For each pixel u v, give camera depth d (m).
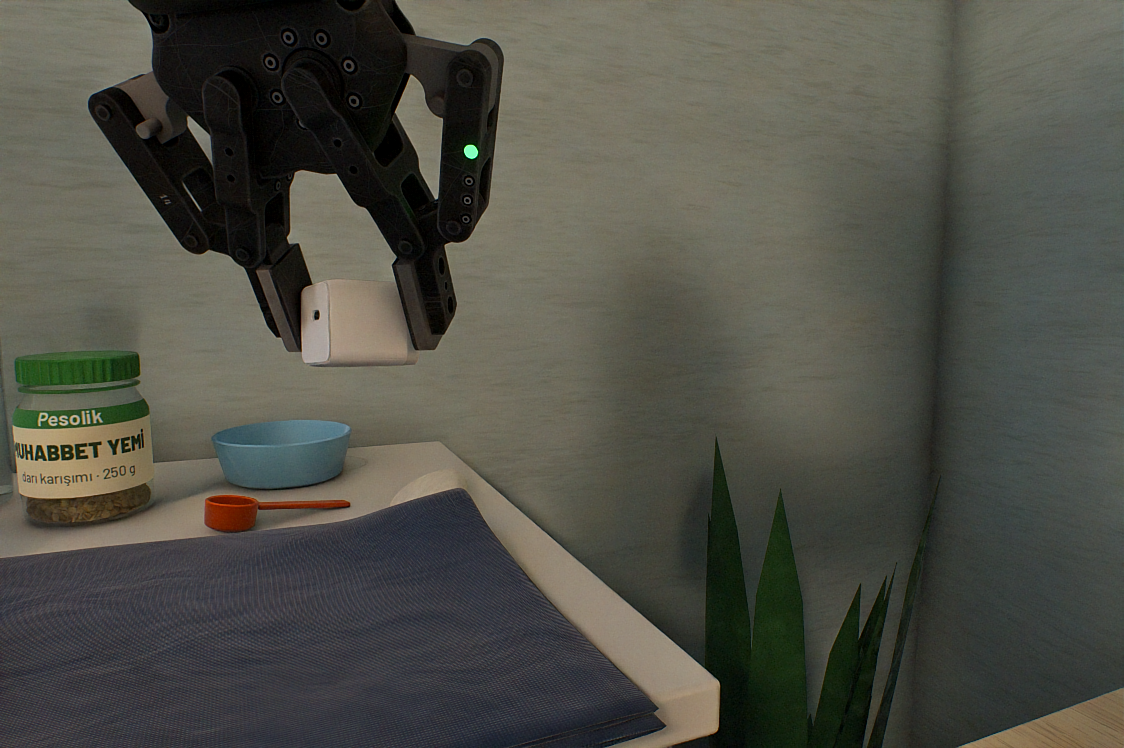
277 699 0.241
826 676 0.756
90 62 0.567
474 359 0.714
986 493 0.890
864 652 0.727
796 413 0.871
